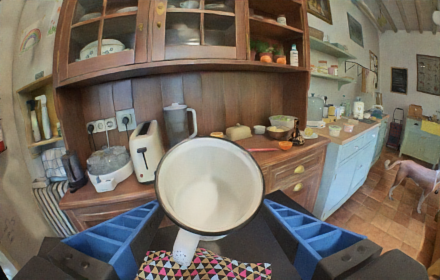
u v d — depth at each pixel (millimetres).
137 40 485
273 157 744
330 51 1384
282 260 312
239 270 262
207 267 237
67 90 424
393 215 1072
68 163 347
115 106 708
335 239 66
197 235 94
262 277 254
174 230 405
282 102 1299
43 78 313
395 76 2388
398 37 1998
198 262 251
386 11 1432
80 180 412
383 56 2521
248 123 1184
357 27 1821
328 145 1019
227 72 1006
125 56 479
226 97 1048
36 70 319
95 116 650
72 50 410
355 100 2124
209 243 372
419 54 1664
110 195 417
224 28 861
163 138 904
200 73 922
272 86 1210
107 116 693
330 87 1677
